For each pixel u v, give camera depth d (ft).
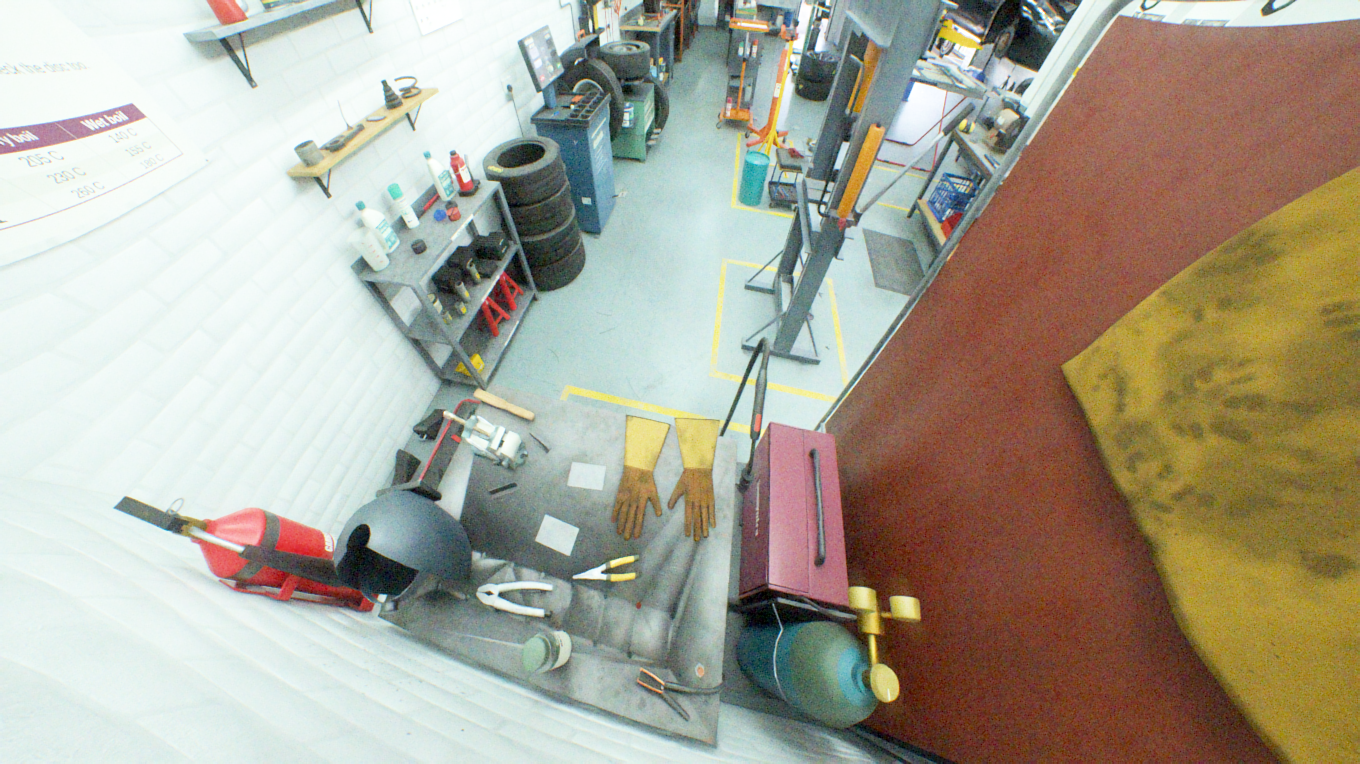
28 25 1.986
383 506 2.065
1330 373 0.845
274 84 3.340
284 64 3.389
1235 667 0.920
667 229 10.233
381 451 5.815
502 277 7.460
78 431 2.352
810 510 3.463
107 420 2.493
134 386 2.636
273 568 1.992
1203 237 1.151
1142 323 1.303
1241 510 0.960
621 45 11.084
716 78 18.799
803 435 3.926
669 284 8.879
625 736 2.103
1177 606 1.056
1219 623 0.952
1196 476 1.071
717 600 2.661
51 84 2.062
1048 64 7.234
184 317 2.937
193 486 3.169
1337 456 0.833
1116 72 1.512
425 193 5.791
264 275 3.640
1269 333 0.947
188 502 3.134
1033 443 1.900
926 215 9.957
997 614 1.951
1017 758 1.612
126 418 2.605
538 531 2.928
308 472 4.525
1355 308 0.839
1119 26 1.503
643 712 2.281
